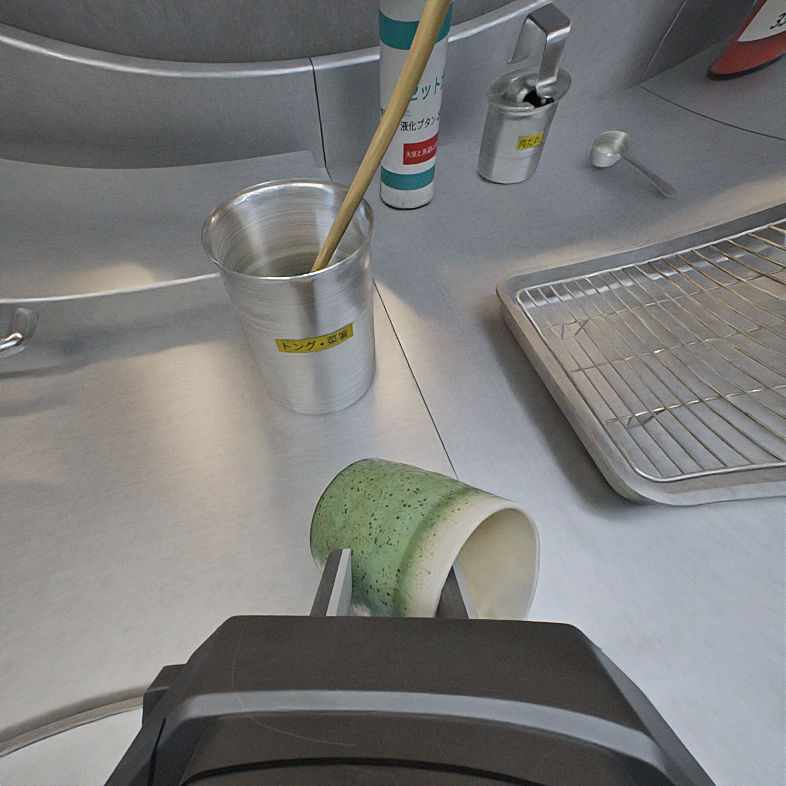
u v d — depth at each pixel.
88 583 0.277
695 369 0.357
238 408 0.353
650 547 0.276
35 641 0.263
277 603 0.263
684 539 0.280
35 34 0.488
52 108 0.501
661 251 0.410
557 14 0.468
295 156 0.507
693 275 0.423
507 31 0.546
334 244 0.287
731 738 0.234
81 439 0.340
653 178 0.509
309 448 0.328
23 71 0.486
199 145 0.535
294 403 0.334
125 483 0.316
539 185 0.539
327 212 0.303
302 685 0.091
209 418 0.348
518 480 0.306
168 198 0.458
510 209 0.512
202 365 0.382
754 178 0.496
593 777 0.082
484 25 0.536
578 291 0.416
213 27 0.494
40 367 0.386
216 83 0.500
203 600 0.266
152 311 0.394
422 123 0.448
